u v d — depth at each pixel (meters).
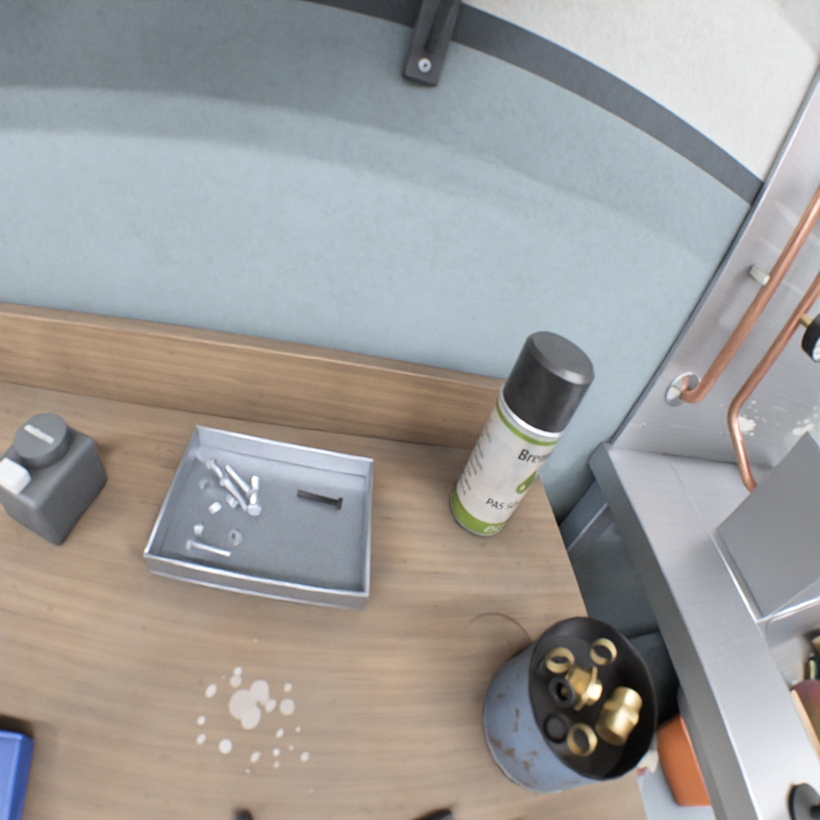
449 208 0.292
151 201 0.256
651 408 0.444
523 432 0.284
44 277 0.272
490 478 0.318
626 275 0.341
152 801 0.155
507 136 0.261
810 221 0.268
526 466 0.300
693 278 0.347
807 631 0.532
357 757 0.208
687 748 0.726
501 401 0.296
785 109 0.239
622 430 0.464
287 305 0.328
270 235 0.289
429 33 0.200
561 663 0.243
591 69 0.231
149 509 0.281
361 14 0.203
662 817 0.690
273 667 0.234
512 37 0.218
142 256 0.281
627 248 0.324
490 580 0.327
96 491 0.267
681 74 0.230
